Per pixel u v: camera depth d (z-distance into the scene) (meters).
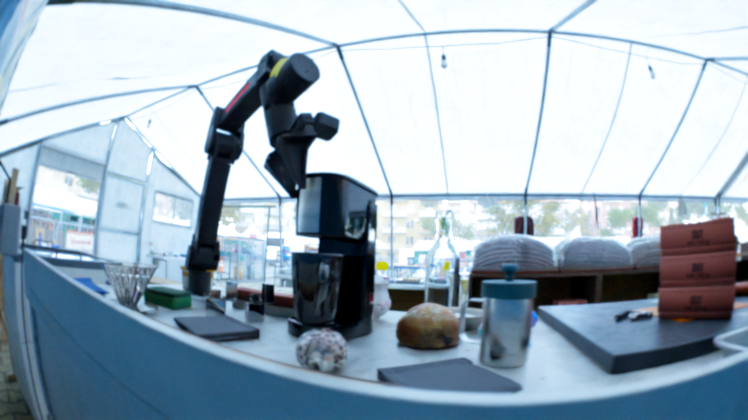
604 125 2.795
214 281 7.971
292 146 0.460
